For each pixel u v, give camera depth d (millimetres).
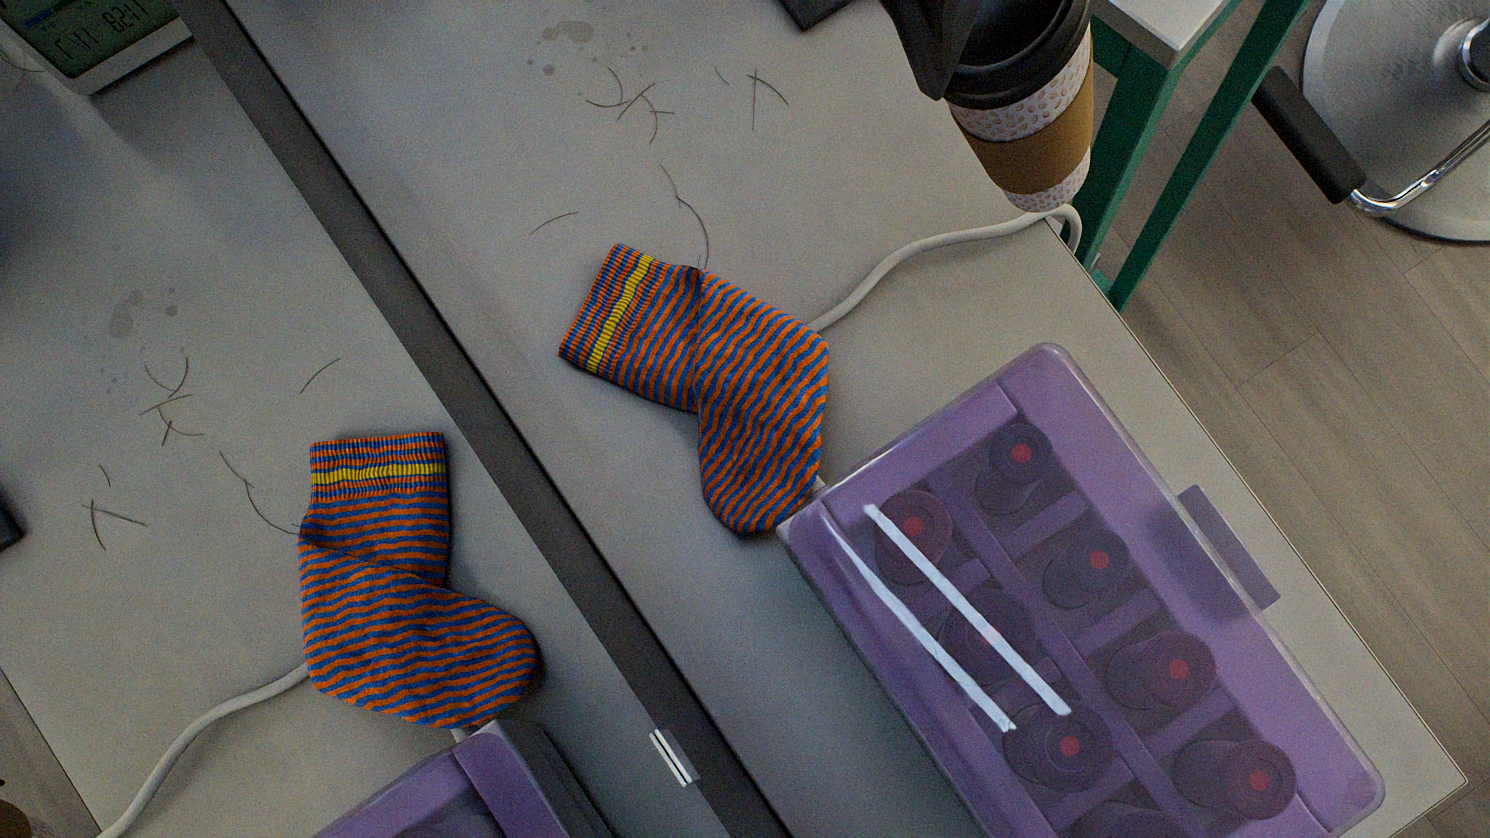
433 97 473
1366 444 1330
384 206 468
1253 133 1373
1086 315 460
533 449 457
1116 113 505
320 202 372
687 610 449
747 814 381
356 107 473
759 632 447
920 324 460
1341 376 1339
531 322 462
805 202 467
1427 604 1309
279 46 477
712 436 446
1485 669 1300
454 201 468
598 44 475
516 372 460
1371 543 1317
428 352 379
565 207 468
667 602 449
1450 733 1293
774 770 442
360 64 475
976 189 466
